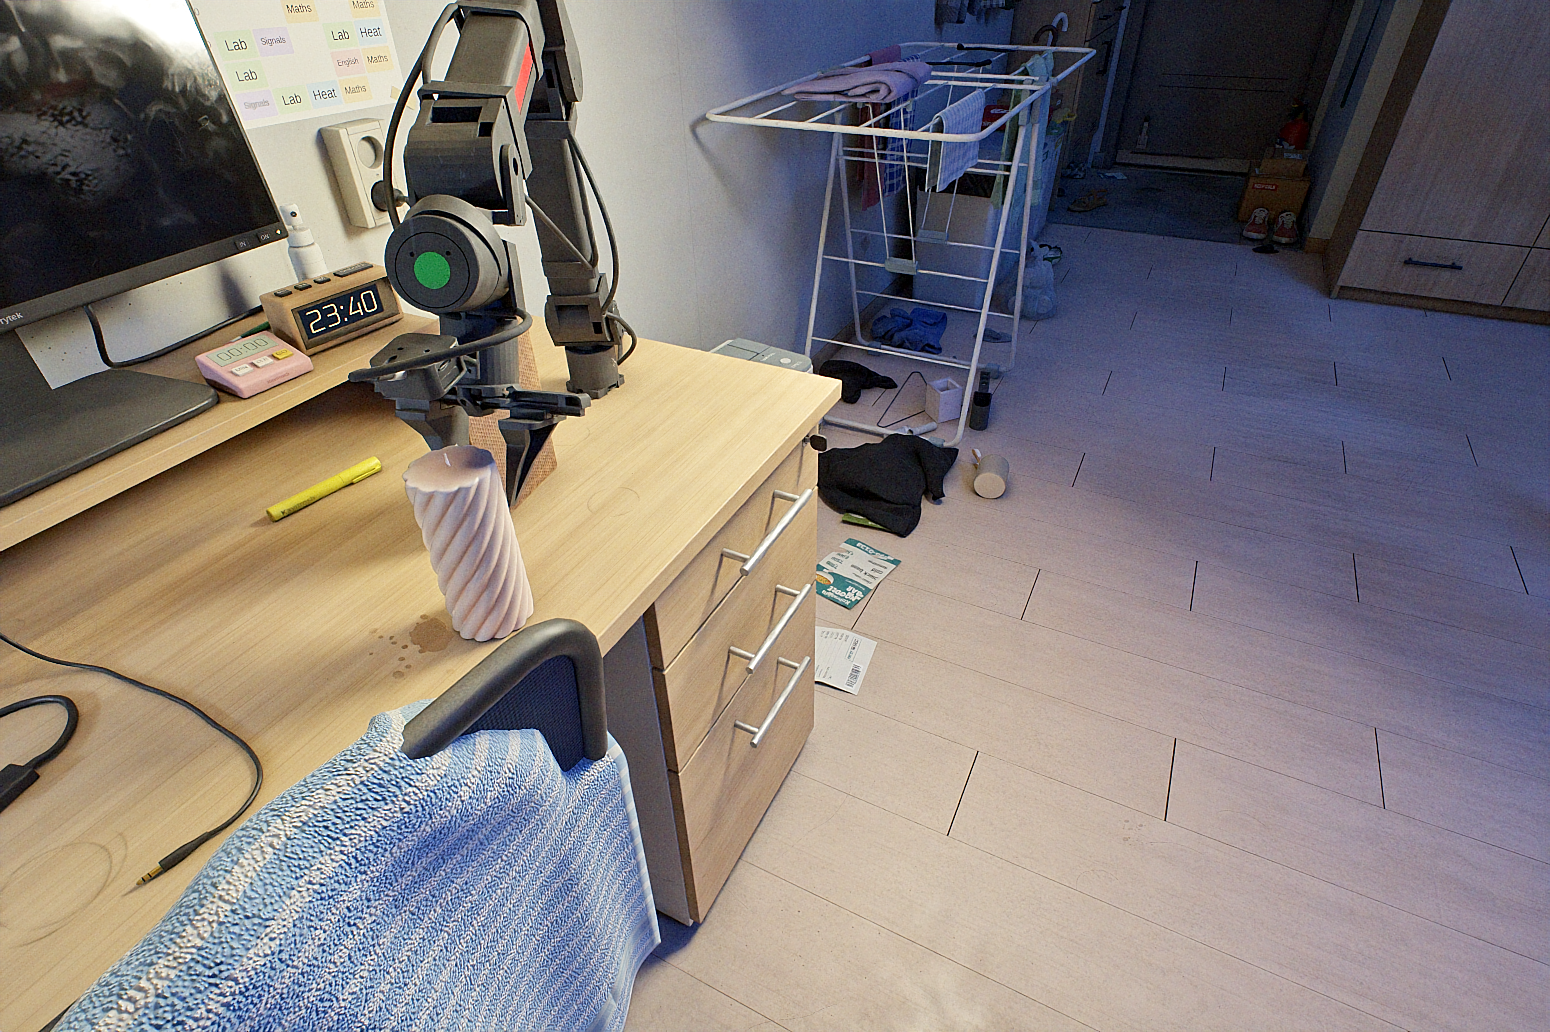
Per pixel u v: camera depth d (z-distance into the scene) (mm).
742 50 1810
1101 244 3659
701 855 1093
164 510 827
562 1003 586
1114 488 2097
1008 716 1504
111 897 496
